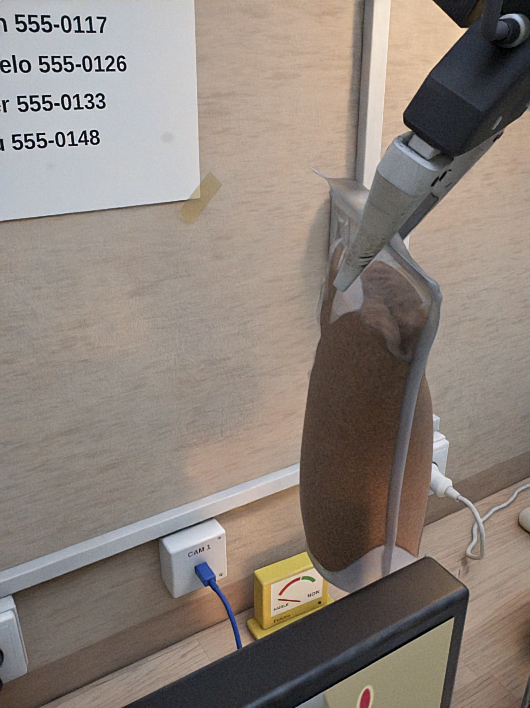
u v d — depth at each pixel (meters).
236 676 0.305
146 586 0.731
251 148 0.600
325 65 0.608
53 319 0.562
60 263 0.547
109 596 0.708
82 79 0.502
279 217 0.642
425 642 0.344
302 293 0.692
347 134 0.648
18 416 0.578
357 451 0.396
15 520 0.615
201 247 0.610
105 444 0.635
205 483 0.719
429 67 0.670
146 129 0.541
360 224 0.284
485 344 0.888
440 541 0.935
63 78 0.495
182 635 0.790
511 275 0.861
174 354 0.638
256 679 0.304
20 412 0.578
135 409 0.638
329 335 0.394
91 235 0.552
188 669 0.749
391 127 0.673
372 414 0.376
